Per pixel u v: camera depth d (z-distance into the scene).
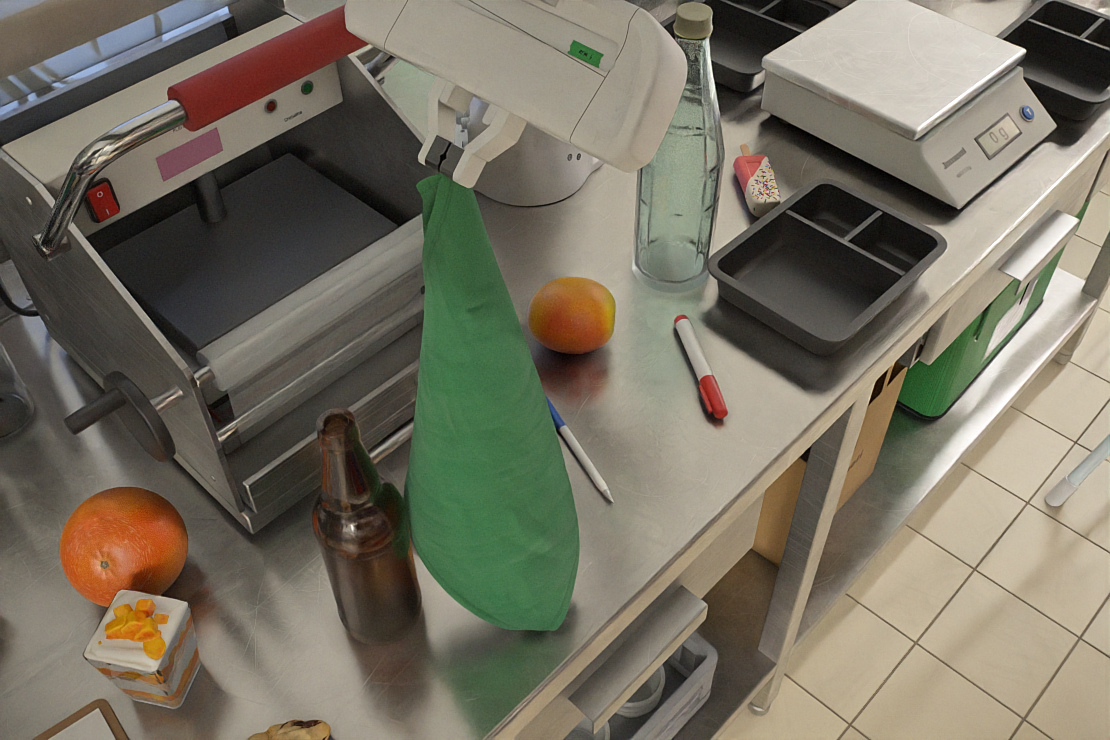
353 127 1.023
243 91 0.666
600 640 0.900
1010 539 1.966
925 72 1.297
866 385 1.108
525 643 0.884
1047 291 2.124
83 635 0.893
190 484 0.999
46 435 1.040
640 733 1.391
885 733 1.718
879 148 1.277
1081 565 1.926
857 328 1.069
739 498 0.985
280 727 0.825
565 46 0.558
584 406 1.059
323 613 0.905
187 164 0.912
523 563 0.816
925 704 1.751
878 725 1.727
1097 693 1.759
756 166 1.286
